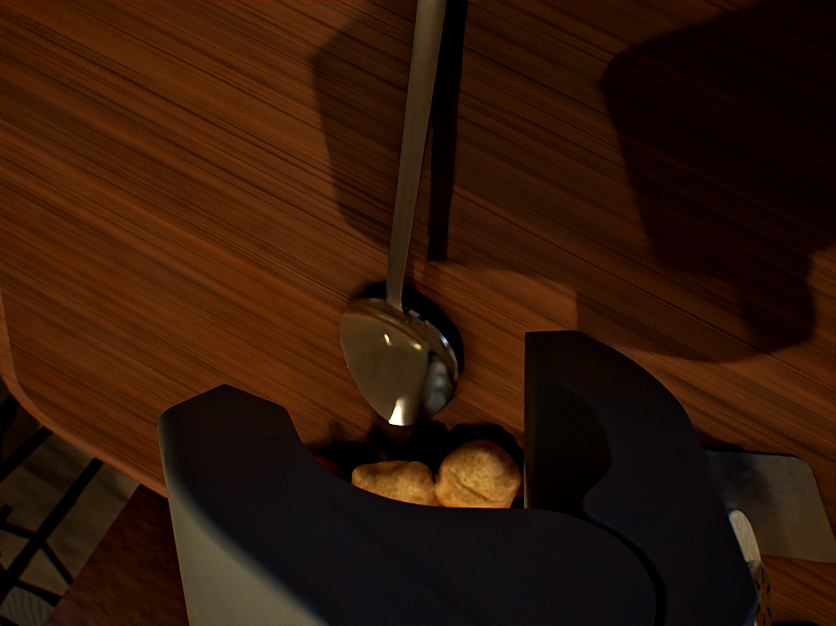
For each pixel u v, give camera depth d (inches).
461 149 12.76
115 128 15.32
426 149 13.00
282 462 8.86
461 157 12.84
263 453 9.03
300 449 9.00
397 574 7.69
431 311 14.93
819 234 11.34
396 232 13.37
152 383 19.67
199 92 14.08
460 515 8.17
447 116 12.52
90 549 114.88
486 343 14.86
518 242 13.35
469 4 11.38
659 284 12.79
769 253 11.79
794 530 14.55
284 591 7.63
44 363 21.04
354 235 14.59
